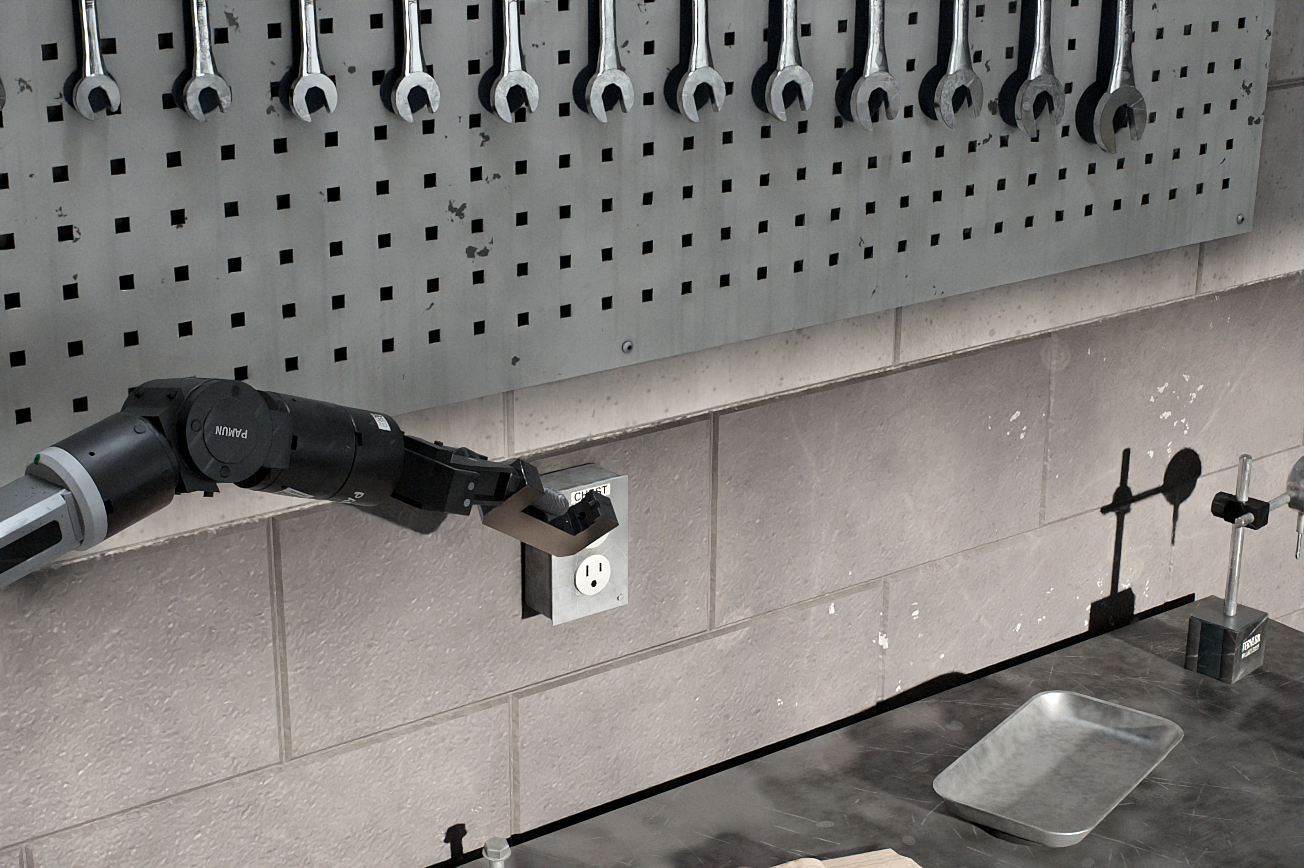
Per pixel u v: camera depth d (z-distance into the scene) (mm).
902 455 1873
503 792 1700
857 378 1818
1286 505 2255
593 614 1706
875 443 1848
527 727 1697
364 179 1445
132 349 1376
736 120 1627
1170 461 2109
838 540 1854
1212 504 1968
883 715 1914
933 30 1726
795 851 1688
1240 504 1948
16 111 1287
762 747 1867
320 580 1539
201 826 1536
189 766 1515
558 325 1578
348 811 1612
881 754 1844
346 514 1538
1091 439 2026
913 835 1713
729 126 1625
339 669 1571
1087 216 1901
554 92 1519
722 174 1633
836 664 1895
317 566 1535
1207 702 1943
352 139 1431
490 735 1676
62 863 1475
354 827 1620
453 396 1538
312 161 1417
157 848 1518
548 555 1613
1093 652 2043
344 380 1479
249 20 1362
